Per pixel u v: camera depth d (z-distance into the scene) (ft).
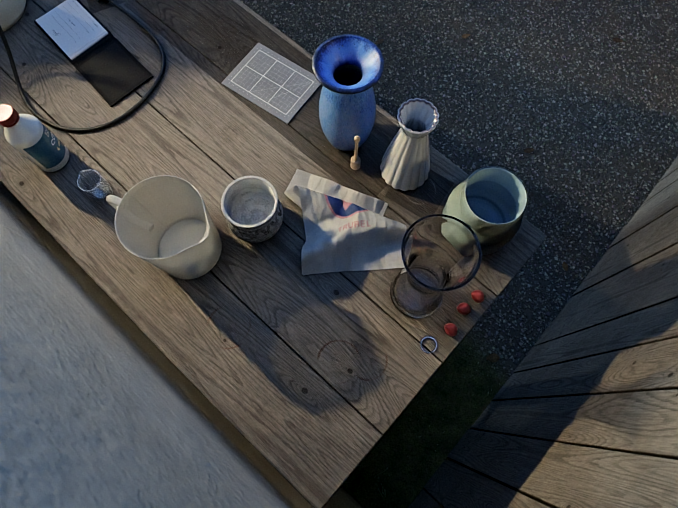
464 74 6.935
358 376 2.911
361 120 2.968
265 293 3.065
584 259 6.084
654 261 4.155
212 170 3.330
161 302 3.046
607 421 2.773
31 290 2.271
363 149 3.384
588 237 6.175
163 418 2.283
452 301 3.055
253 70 3.574
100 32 3.646
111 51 3.618
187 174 3.320
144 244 2.952
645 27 7.229
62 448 1.323
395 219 3.225
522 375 5.135
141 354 2.999
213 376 2.908
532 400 4.232
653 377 2.686
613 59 7.038
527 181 6.416
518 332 5.798
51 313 2.231
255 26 3.712
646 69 6.988
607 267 5.365
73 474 1.258
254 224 2.852
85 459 1.375
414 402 5.547
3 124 2.836
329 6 7.309
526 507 2.844
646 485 2.035
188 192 2.852
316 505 2.693
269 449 2.783
